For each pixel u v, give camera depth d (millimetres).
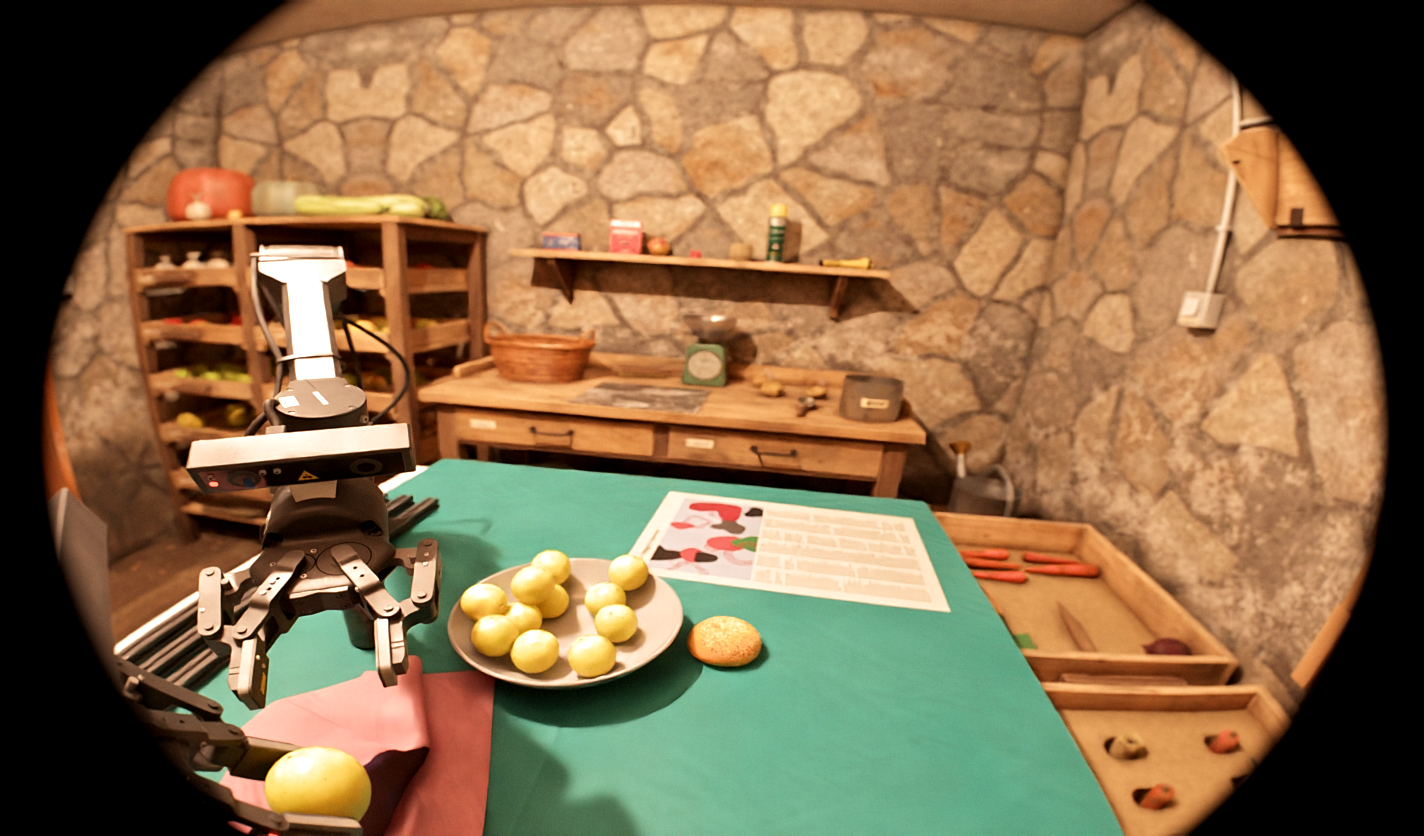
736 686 547
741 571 766
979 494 1752
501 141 1904
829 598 714
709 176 1879
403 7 1658
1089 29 1500
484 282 2061
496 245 2036
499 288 2091
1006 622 1106
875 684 559
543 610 602
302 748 220
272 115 1936
